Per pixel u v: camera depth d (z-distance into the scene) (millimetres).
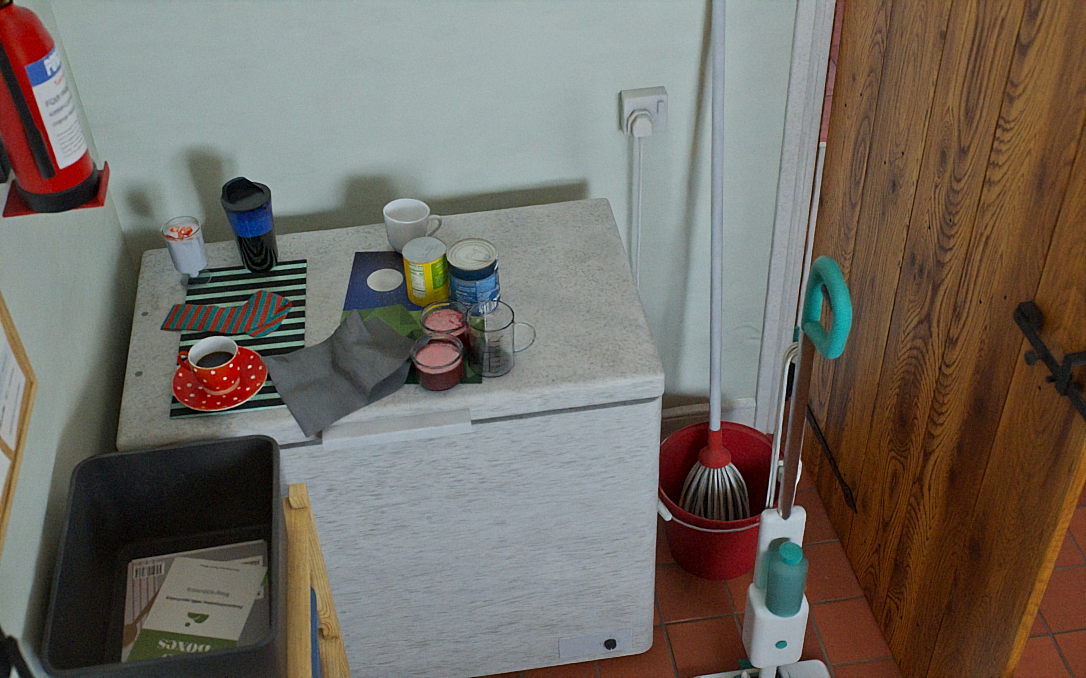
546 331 2240
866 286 2528
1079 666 2664
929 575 2427
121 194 2502
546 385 2141
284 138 2470
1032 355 1802
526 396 2137
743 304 2917
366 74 2403
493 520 2337
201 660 1644
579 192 2649
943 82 2064
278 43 2338
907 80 2198
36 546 1794
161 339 2267
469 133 2519
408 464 2210
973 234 2038
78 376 2112
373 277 2369
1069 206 1743
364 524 2296
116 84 2347
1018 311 1870
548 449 2233
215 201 2542
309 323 2283
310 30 2330
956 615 2328
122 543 2011
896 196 2317
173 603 1929
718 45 2392
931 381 2285
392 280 2361
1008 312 1961
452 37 2377
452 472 2238
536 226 2468
